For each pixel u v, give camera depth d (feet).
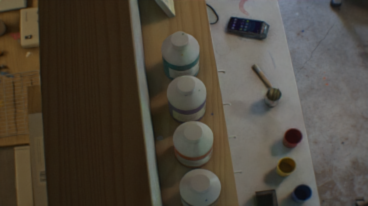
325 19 11.919
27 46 8.826
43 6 3.133
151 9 6.071
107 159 2.827
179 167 5.478
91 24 3.086
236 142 7.991
